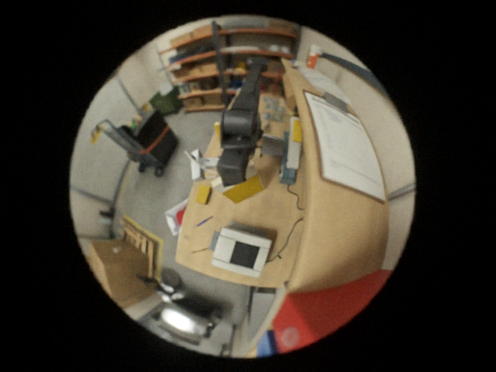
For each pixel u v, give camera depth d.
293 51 0.819
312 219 0.115
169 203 1.569
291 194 0.651
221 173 0.224
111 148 1.284
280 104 0.958
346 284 0.071
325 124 0.161
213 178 0.700
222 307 1.012
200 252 0.557
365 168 0.129
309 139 0.152
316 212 0.117
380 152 0.141
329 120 0.167
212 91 1.701
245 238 0.459
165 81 1.648
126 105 1.213
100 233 1.016
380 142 0.134
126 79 0.725
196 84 1.575
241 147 0.219
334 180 0.126
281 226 0.594
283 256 0.536
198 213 0.632
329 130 0.156
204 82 1.521
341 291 0.059
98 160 0.973
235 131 0.200
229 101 2.184
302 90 0.214
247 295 1.086
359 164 0.132
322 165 0.133
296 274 0.098
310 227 0.112
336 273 0.086
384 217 0.098
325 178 0.127
